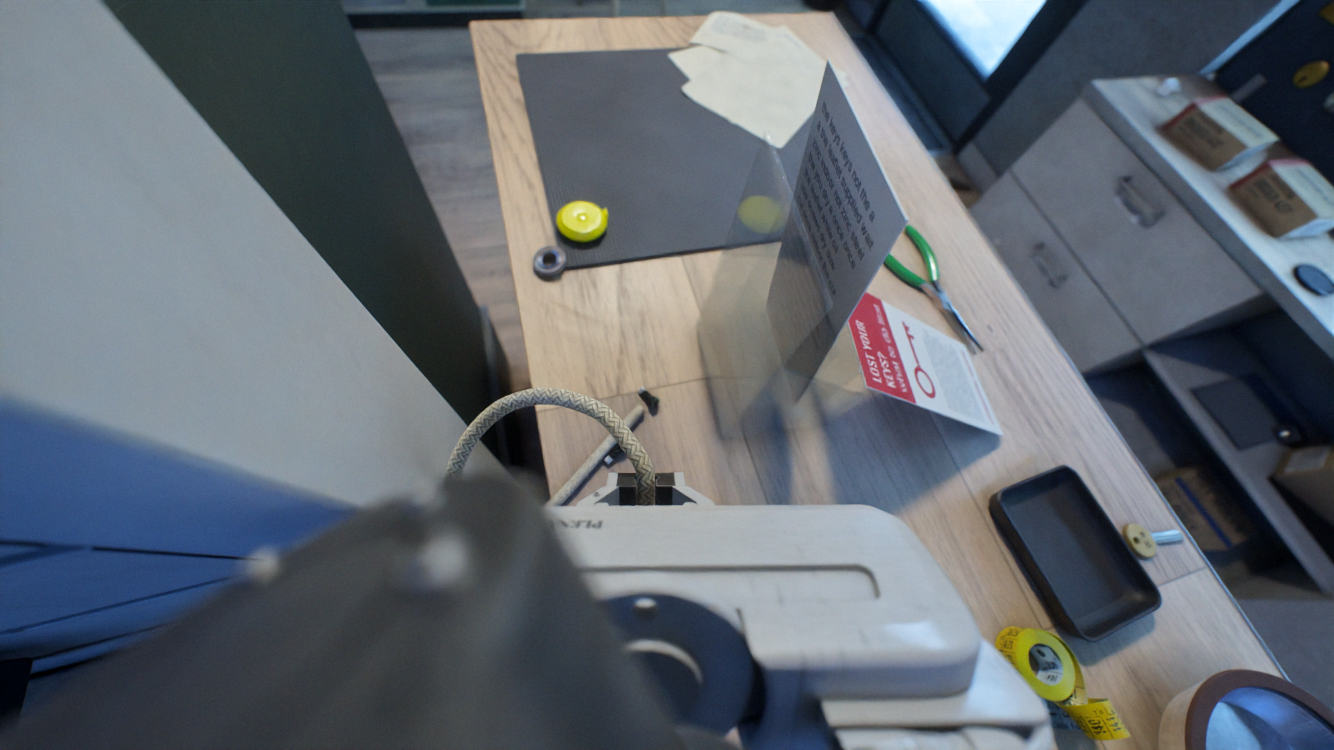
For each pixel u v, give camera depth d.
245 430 0.116
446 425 0.303
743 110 0.553
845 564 0.143
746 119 0.547
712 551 0.148
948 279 0.483
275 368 0.133
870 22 2.366
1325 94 1.112
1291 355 1.217
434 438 0.272
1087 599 0.355
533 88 0.528
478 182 1.666
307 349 0.153
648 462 0.215
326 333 0.168
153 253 0.099
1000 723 0.108
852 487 0.374
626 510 0.172
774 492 0.365
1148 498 0.402
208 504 0.122
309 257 0.166
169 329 0.099
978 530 0.371
